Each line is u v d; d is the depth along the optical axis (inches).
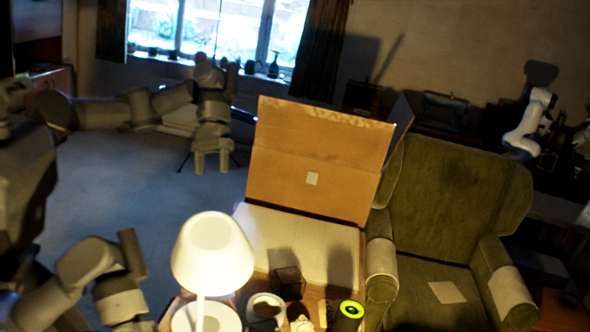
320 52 126.99
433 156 75.43
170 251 92.30
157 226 100.29
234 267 32.12
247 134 149.29
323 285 48.61
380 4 123.85
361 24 127.72
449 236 79.22
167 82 146.08
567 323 64.45
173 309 40.74
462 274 74.19
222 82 39.11
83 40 147.51
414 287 68.40
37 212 30.64
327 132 57.94
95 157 127.85
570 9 111.48
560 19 113.48
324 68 131.21
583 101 122.38
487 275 70.20
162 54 149.59
